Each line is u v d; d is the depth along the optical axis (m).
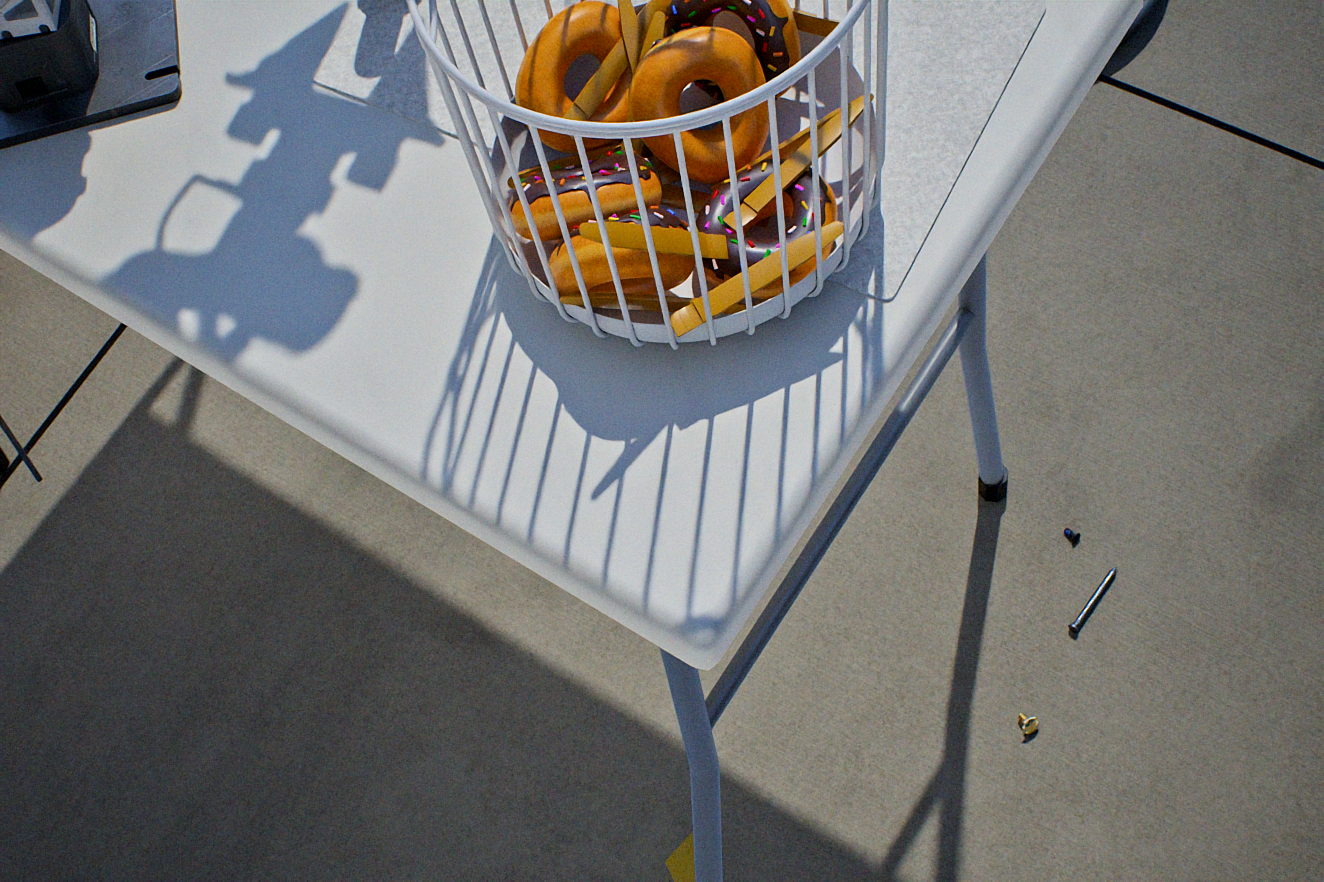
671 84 1.384
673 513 1.316
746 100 1.152
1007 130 1.434
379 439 1.378
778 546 1.306
